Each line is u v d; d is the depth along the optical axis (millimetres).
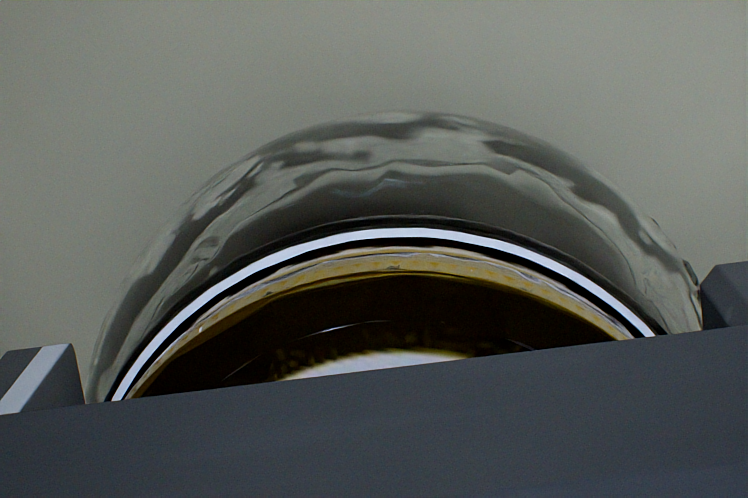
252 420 122
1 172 250
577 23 244
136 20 245
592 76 245
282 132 248
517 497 107
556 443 113
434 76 246
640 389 119
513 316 162
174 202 250
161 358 167
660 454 109
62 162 250
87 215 251
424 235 175
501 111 247
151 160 249
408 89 246
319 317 163
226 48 246
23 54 247
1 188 251
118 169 250
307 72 246
